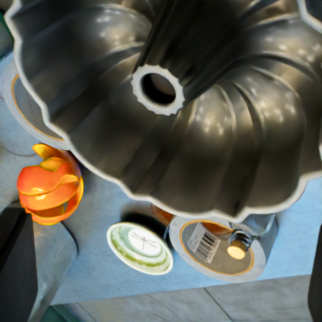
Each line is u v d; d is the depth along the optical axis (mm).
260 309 2222
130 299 2681
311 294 155
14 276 133
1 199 783
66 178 656
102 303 2854
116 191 642
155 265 686
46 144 599
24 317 145
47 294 707
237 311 2311
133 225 632
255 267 542
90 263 791
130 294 800
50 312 2968
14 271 133
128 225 636
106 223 699
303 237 549
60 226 742
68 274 848
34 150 661
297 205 523
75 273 835
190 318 2537
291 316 2156
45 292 701
